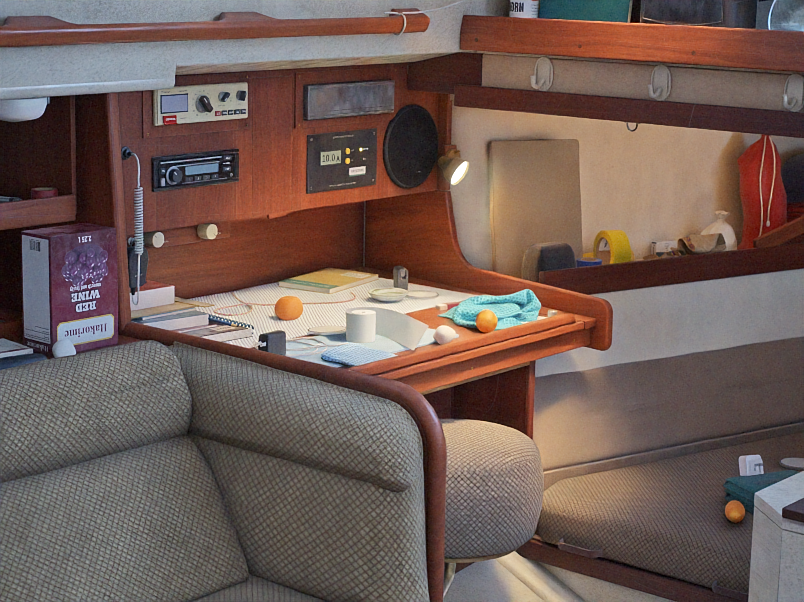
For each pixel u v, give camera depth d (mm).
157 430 3202
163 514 3108
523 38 3909
